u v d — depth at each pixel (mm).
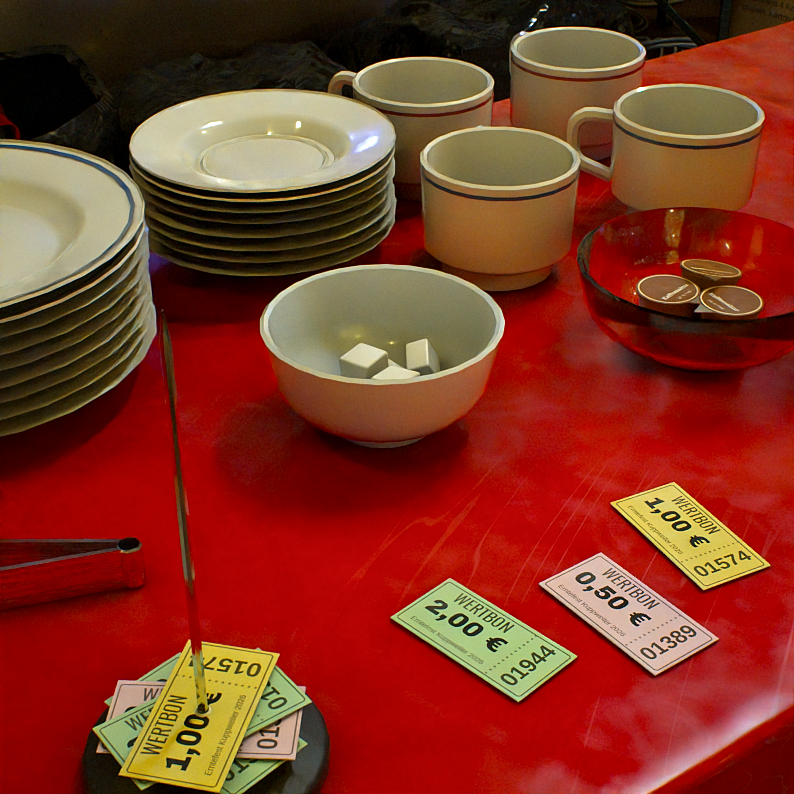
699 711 492
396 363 652
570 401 660
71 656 517
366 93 816
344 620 533
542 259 734
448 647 518
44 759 475
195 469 615
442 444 630
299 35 3246
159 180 731
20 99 2547
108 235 631
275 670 478
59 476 611
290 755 448
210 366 687
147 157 745
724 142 764
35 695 500
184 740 449
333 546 570
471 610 535
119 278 623
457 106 805
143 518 586
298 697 467
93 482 608
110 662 514
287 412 653
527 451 626
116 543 543
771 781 502
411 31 2738
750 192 801
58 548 544
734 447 628
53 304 588
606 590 544
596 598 540
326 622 532
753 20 3273
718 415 649
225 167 763
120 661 515
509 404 658
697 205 782
